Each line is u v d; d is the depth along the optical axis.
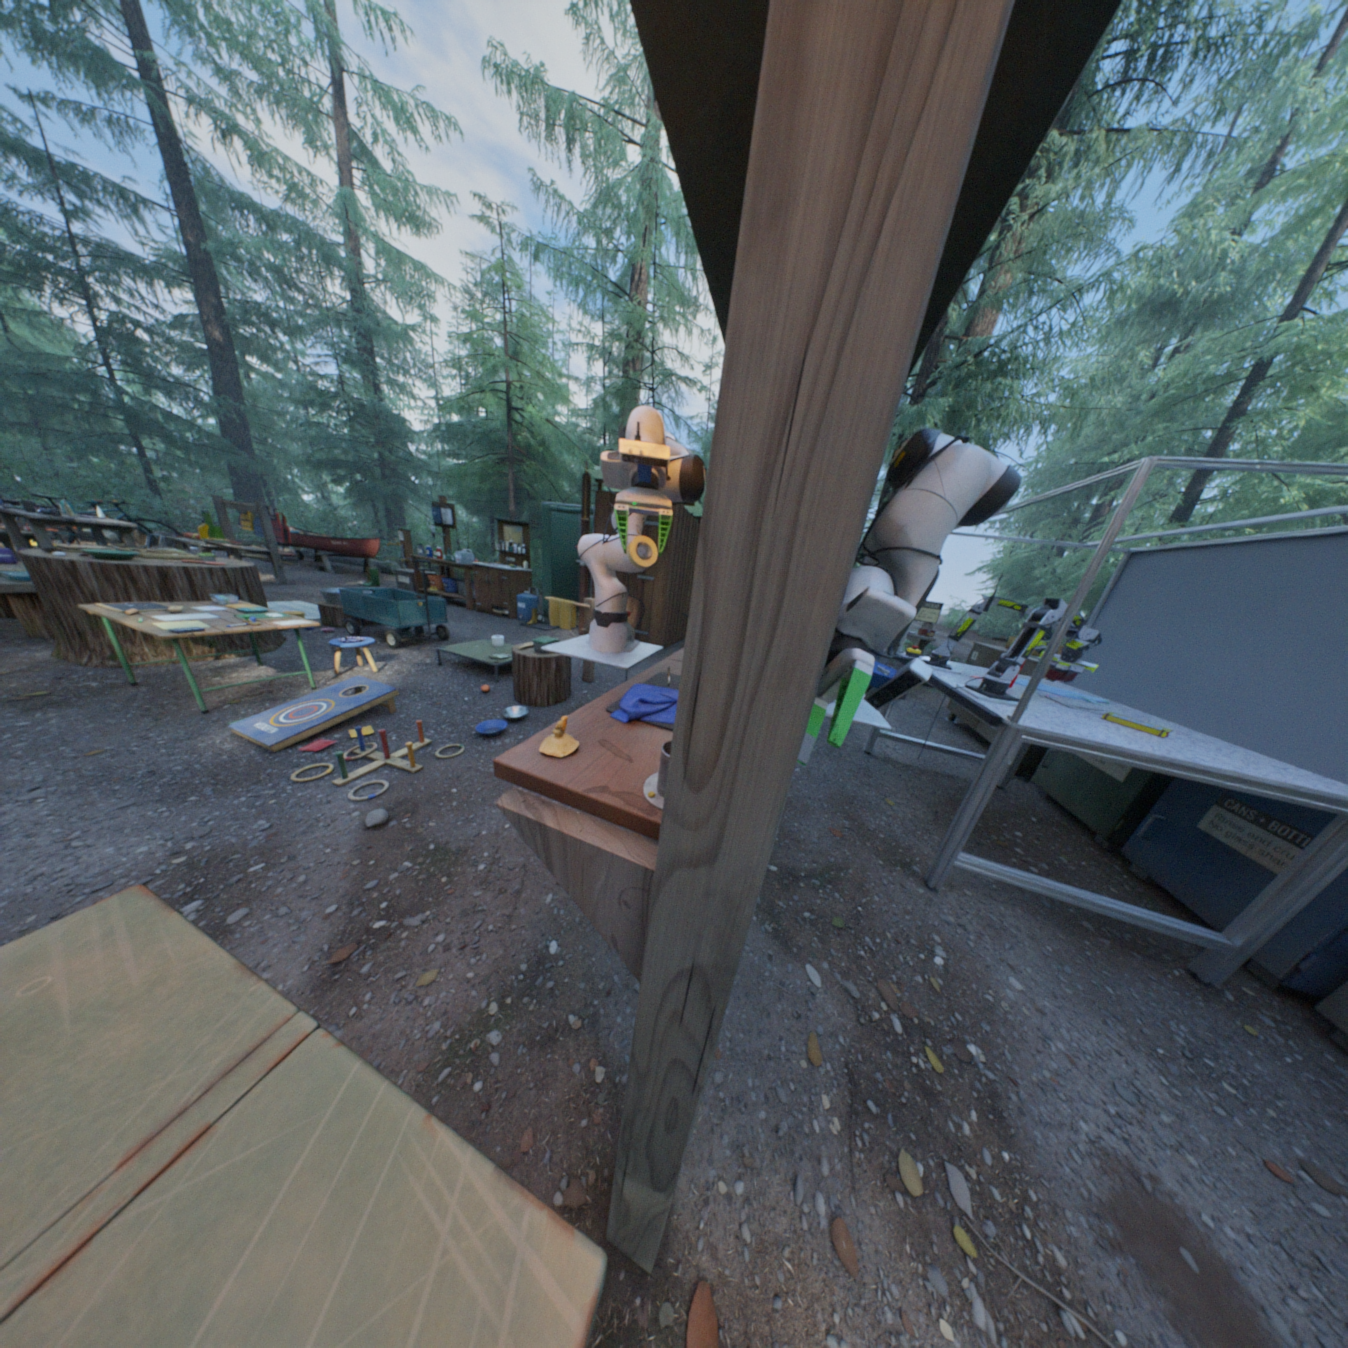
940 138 0.128
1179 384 9.551
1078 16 0.469
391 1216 0.076
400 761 1.680
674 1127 0.401
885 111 0.131
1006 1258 0.628
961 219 0.744
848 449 0.164
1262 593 1.293
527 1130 0.686
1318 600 1.154
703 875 0.273
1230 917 1.311
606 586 1.012
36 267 7.749
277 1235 0.072
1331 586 1.133
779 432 0.172
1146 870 1.606
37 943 0.111
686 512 4.433
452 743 1.922
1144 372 13.233
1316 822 1.166
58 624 2.106
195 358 11.172
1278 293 14.191
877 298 0.146
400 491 12.097
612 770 0.491
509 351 9.848
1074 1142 0.781
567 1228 0.078
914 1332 0.551
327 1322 0.065
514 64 7.175
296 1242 0.072
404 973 0.895
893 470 0.581
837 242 0.145
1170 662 1.540
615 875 0.402
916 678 0.364
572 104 7.876
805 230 0.148
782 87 0.138
